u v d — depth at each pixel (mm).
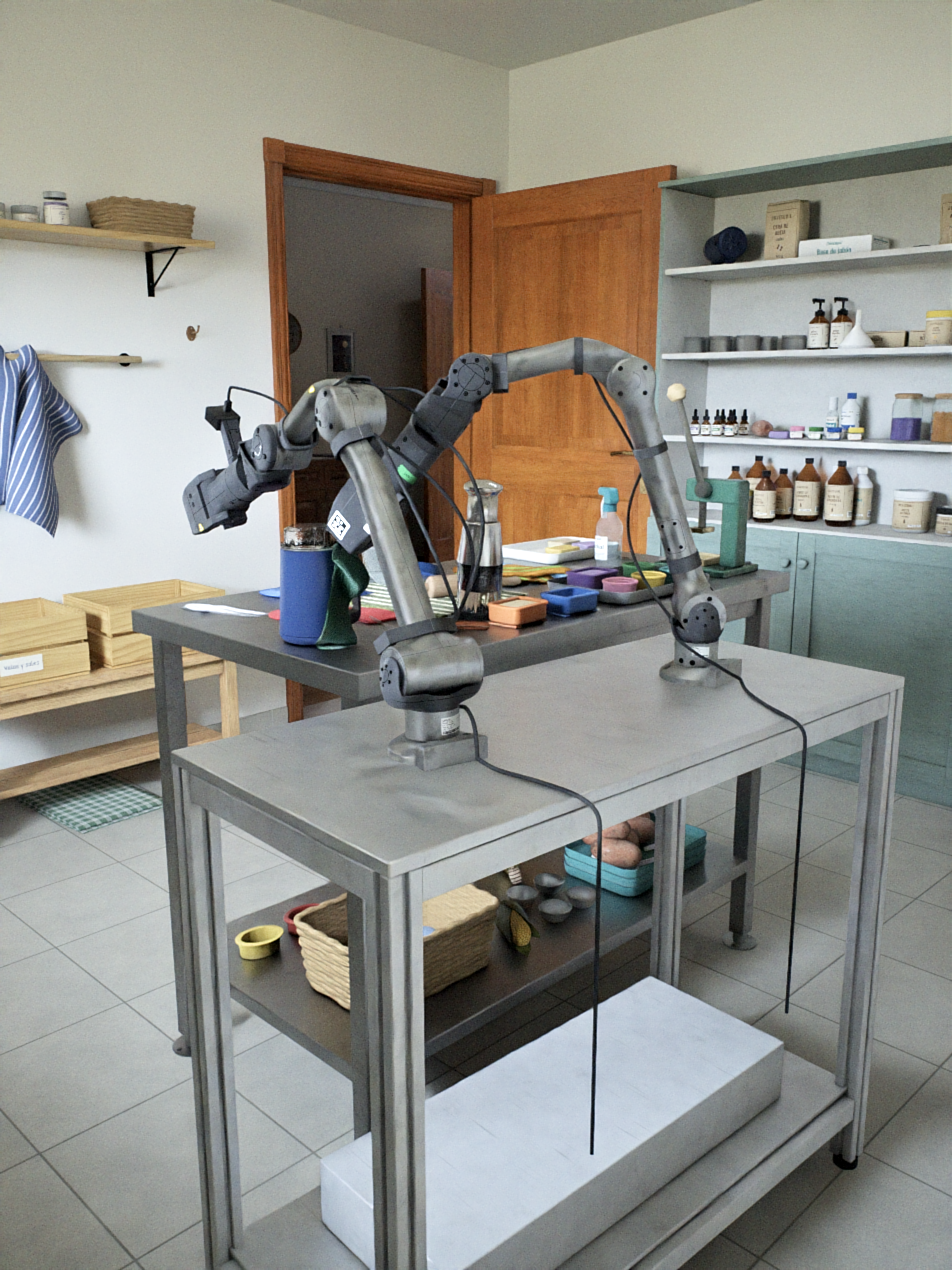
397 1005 1037
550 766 1255
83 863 2981
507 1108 1579
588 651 1955
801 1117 1712
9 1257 1631
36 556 3406
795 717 1444
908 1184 1777
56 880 2878
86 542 3515
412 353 7556
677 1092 1614
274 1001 1910
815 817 3291
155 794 3486
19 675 3052
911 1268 1608
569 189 4100
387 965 1027
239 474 1634
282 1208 1539
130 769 3714
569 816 1166
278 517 4029
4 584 3348
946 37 3302
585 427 4228
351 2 3701
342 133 3968
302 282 6829
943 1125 1919
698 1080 1642
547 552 2534
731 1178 1581
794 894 1461
